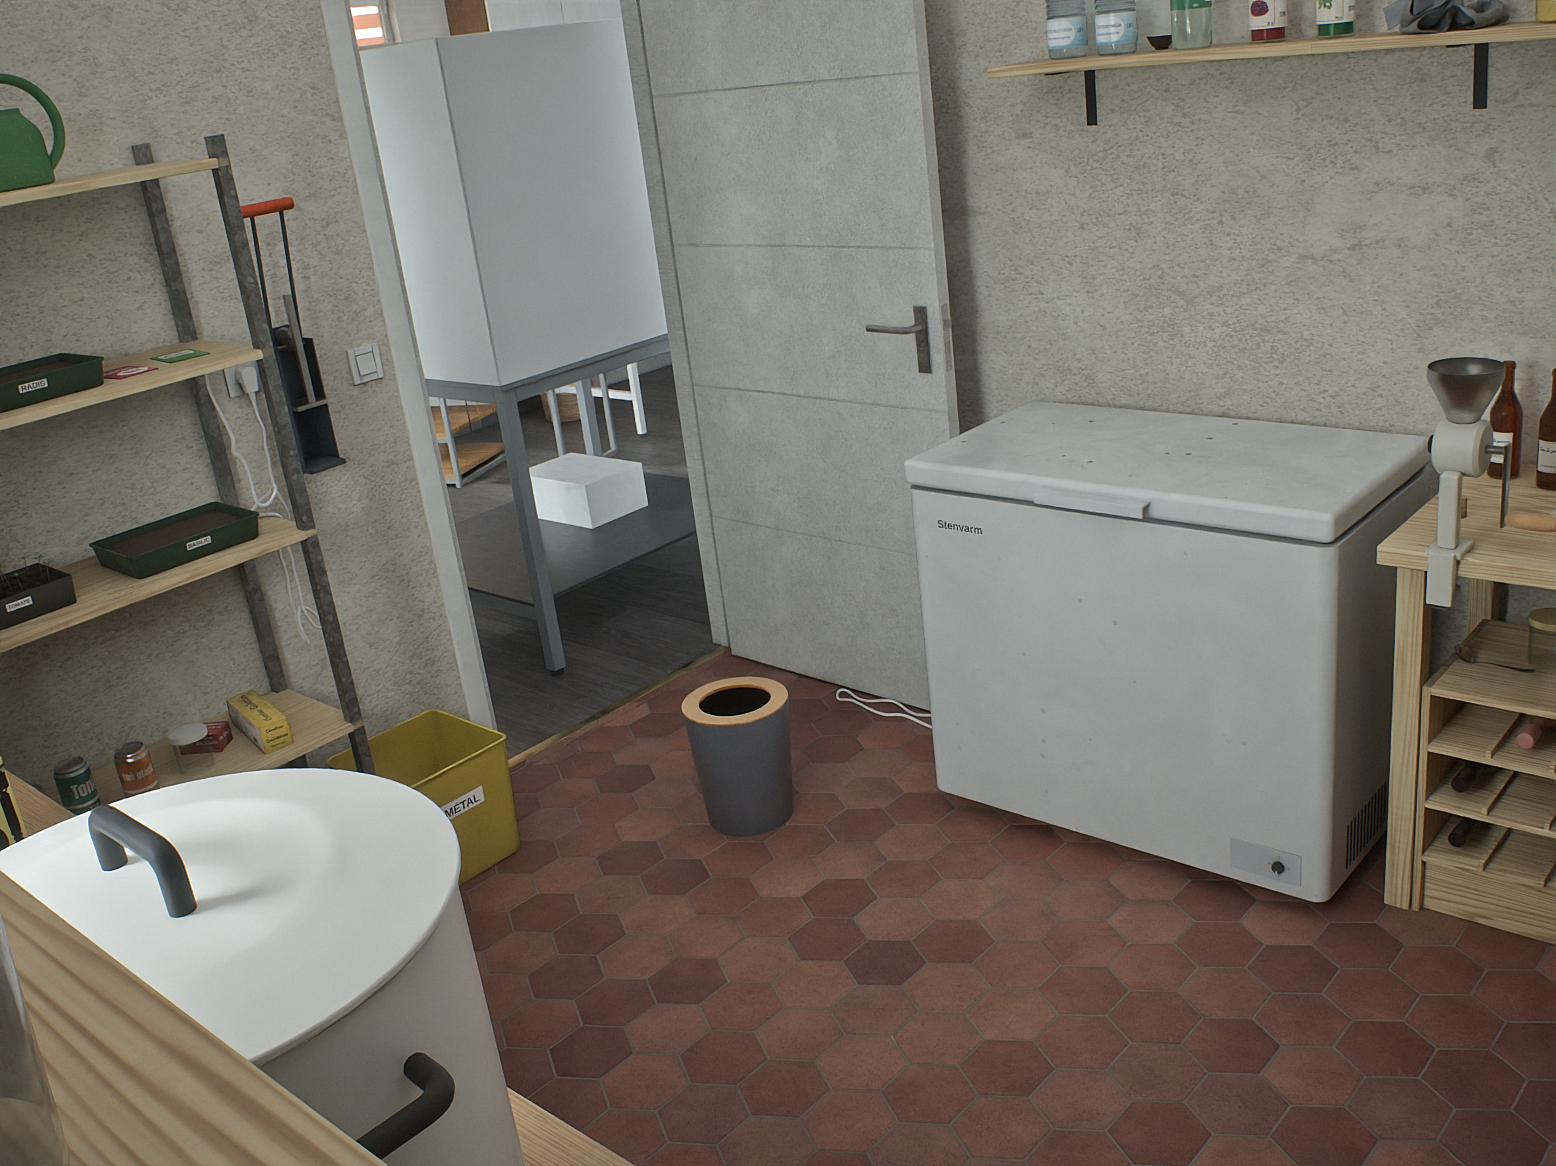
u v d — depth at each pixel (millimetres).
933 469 3082
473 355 4092
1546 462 2682
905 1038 2654
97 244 2820
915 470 3115
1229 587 2706
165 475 2999
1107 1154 2322
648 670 4364
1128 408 3431
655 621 4728
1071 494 2845
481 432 7456
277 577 3229
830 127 3440
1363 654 2741
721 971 2914
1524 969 2613
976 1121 2430
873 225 3451
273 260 3105
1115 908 2953
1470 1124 2276
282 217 3018
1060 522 2913
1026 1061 2555
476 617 4956
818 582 4009
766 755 3326
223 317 3041
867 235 3474
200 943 783
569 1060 2705
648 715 4072
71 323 2807
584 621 4802
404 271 4178
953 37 3400
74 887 853
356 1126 768
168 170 2568
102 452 2892
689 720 3326
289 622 3268
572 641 4651
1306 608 2614
